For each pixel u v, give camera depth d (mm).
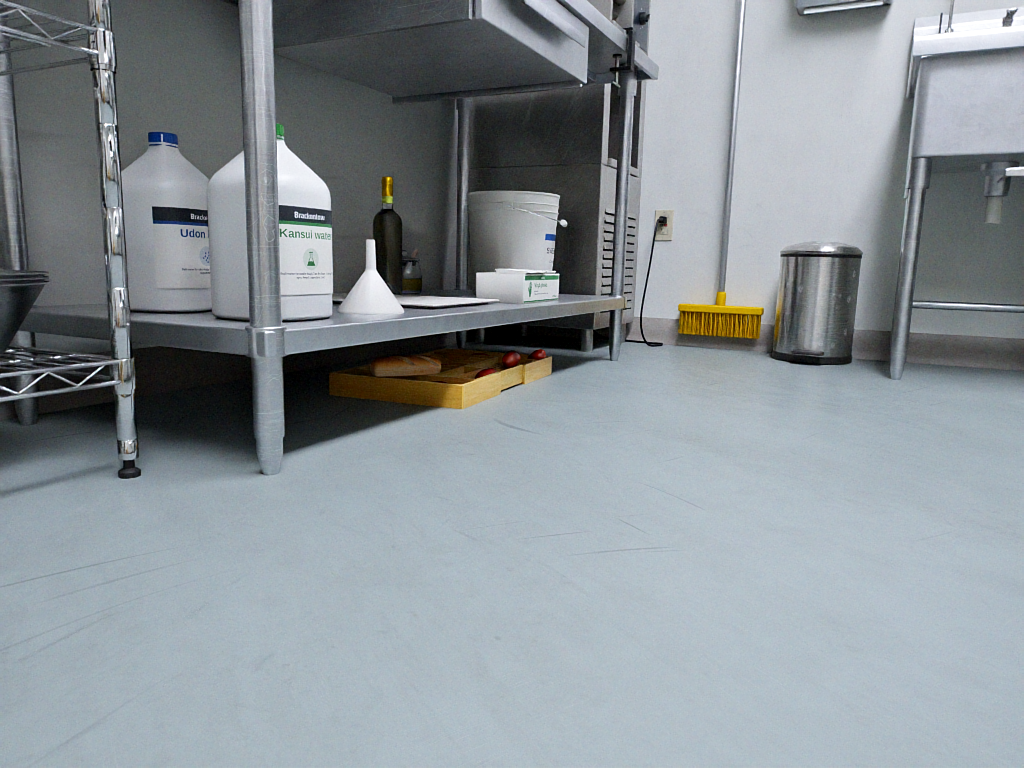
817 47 2435
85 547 736
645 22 2533
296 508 866
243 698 492
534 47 1463
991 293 2311
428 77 1732
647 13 2604
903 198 2384
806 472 1077
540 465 1077
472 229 2091
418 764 432
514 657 551
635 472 1054
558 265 2470
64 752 434
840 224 2478
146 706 480
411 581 677
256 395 970
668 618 619
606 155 2384
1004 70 1798
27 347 1037
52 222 1332
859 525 858
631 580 692
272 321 956
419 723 470
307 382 1741
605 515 869
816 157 2482
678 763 438
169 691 497
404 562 719
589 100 2342
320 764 430
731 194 2577
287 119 1819
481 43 1452
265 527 803
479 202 2038
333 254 2019
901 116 2354
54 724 460
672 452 1173
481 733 462
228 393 1577
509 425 1337
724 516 877
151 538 764
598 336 2921
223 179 1052
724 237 2600
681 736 464
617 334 2251
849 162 2440
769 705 499
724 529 833
